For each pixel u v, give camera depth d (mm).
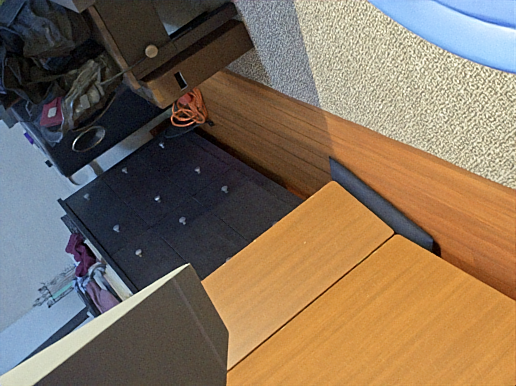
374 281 2227
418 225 2322
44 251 3984
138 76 2326
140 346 66
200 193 3289
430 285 2125
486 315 1963
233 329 2256
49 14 2124
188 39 2374
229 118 3316
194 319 78
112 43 2235
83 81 2262
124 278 2981
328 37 2017
